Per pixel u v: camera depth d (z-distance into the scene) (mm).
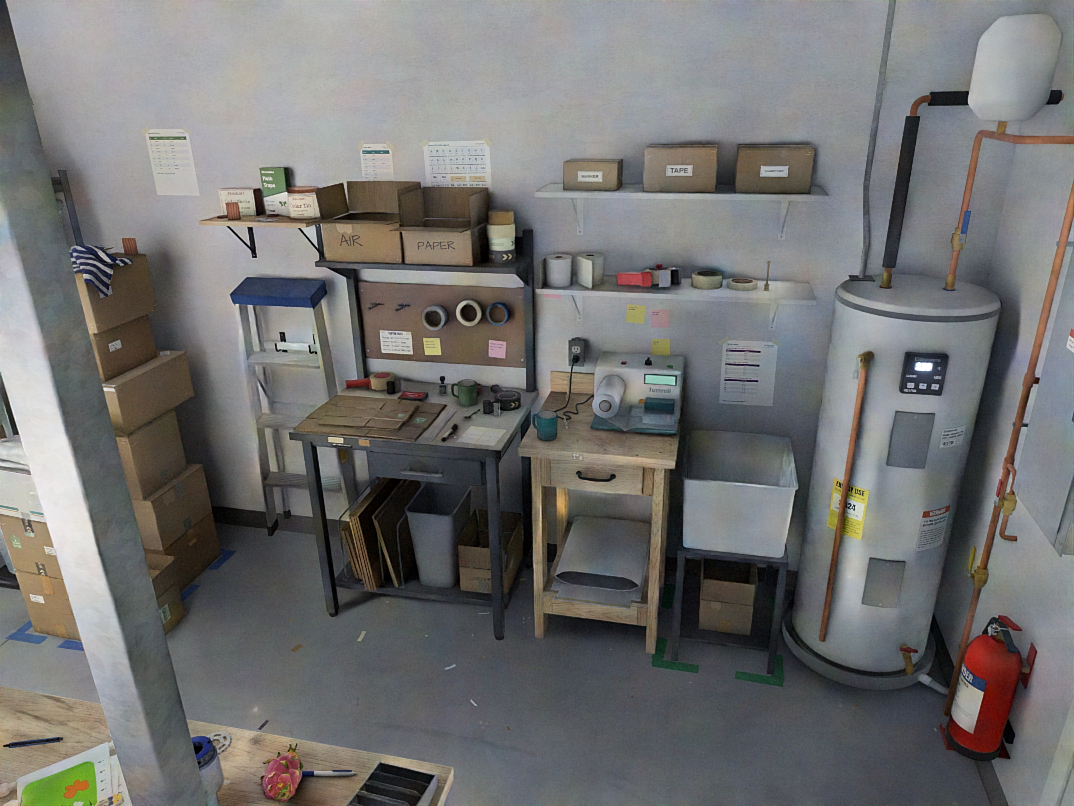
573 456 2801
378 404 3181
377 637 3226
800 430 3198
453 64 2953
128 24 3180
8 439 3016
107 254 3109
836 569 2837
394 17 2936
